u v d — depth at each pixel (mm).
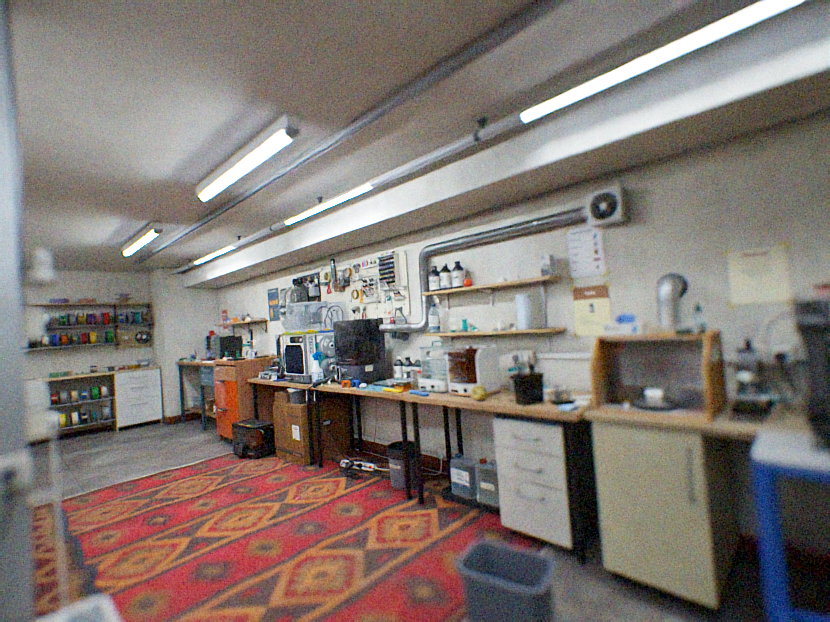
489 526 2411
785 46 1499
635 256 2301
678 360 1896
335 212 3460
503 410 2231
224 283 6082
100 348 5992
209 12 1376
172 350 6082
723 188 2020
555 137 2101
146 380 6028
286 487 3236
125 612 1888
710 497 1620
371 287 3802
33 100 1801
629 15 1531
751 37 1562
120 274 6221
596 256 2444
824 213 1784
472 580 1348
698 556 1601
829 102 1698
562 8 1469
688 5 1504
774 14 1517
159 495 3263
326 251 4132
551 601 1339
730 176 2000
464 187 2512
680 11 1531
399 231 3461
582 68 1839
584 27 1576
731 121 1803
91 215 3433
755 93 1573
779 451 1199
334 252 4218
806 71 1463
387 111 2029
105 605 1152
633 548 1763
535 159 2181
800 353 1261
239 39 1509
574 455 2010
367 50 1615
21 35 1428
